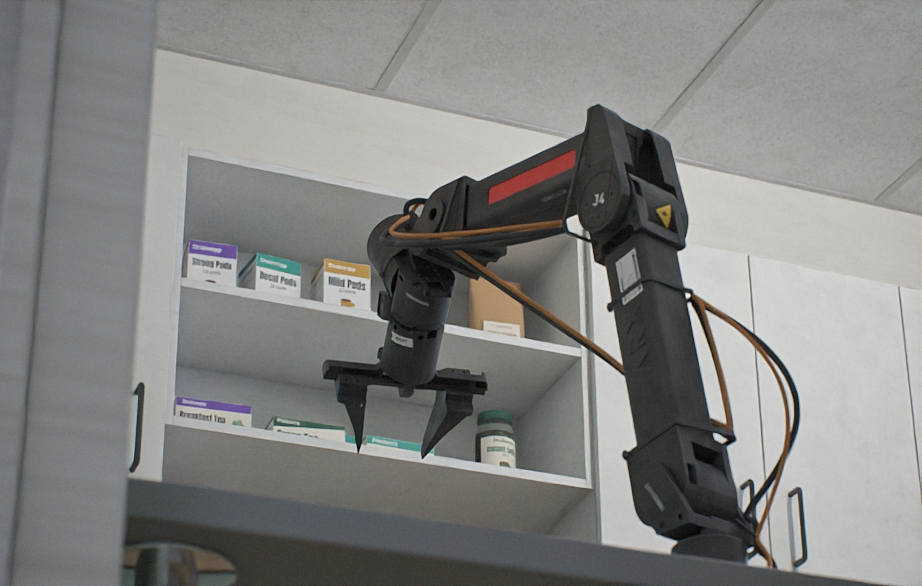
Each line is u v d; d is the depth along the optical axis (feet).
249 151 12.859
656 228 5.572
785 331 12.583
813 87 13.400
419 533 4.008
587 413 11.841
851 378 12.639
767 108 13.621
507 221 6.095
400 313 6.391
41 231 3.072
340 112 13.254
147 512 3.802
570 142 5.886
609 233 5.620
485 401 12.531
